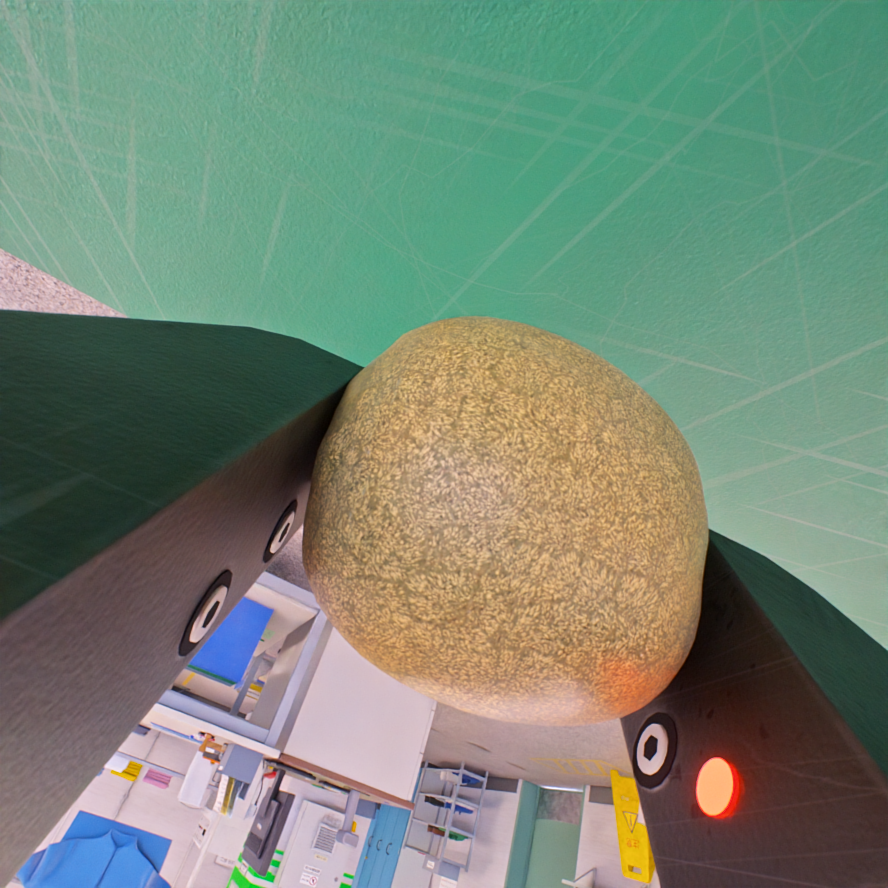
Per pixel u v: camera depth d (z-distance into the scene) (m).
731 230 0.092
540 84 0.084
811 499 0.137
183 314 0.151
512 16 0.078
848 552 0.149
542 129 0.089
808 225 0.088
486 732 4.330
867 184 0.082
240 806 2.567
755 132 0.081
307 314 0.137
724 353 0.111
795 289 0.097
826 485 0.132
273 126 0.101
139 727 2.962
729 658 0.058
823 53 0.072
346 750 2.282
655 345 0.115
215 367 0.054
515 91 0.085
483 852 5.656
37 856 2.813
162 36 0.094
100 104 0.108
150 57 0.098
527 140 0.091
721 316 0.105
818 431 0.120
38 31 0.100
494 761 5.290
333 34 0.086
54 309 1.521
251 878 3.907
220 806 1.911
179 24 0.092
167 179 0.117
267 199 0.114
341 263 0.121
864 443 0.119
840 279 0.094
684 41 0.075
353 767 2.267
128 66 0.100
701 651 0.063
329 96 0.094
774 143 0.081
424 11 0.081
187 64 0.097
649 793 0.061
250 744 1.970
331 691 2.350
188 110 0.103
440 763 6.489
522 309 0.117
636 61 0.078
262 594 2.319
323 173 0.106
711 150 0.084
